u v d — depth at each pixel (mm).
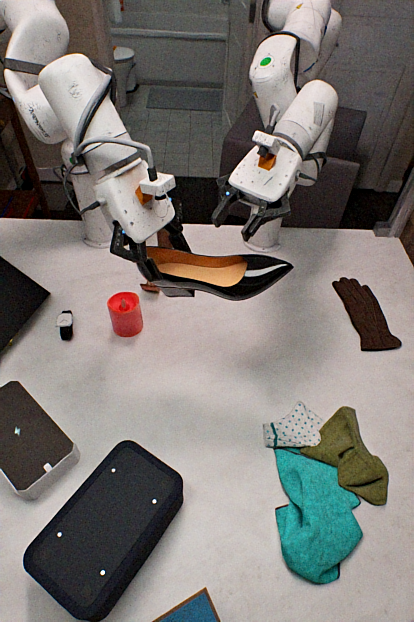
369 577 644
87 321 964
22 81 573
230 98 3054
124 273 1081
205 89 4225
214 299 1036
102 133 504
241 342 947
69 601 530
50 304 993
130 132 3472
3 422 728
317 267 1142
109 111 507
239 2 2508
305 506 652
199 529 677
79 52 2284
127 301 921
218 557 651
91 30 2204
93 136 503
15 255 1104
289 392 864
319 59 928
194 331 962
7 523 667
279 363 913
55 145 2704
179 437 783
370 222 2774
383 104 2565
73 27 2191
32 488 663
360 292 1062
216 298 1039
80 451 754
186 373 882
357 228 2718
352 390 876
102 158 516
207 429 797
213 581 629
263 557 655
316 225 2117
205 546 661
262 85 665
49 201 2716
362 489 723
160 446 769
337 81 2450
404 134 2706
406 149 2804
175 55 3988
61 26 603
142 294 1033
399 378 904
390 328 1003
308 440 778
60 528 587
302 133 645
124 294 920
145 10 4284
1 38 727
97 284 1048
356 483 718
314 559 615
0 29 649
